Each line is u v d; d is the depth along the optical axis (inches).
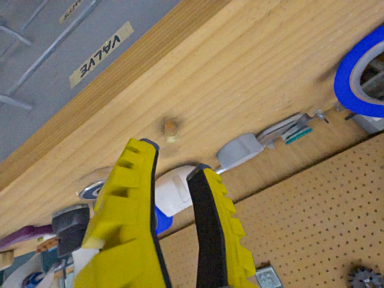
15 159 5.06
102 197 2.20
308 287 17.90
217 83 5.03
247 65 4.92
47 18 8.10
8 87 7.98
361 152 18.82
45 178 5.32
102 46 5.20
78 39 6.09
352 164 18.89
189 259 23.72
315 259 18.21
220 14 3.13
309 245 19.23
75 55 5.87
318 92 11.52
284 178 21.92
